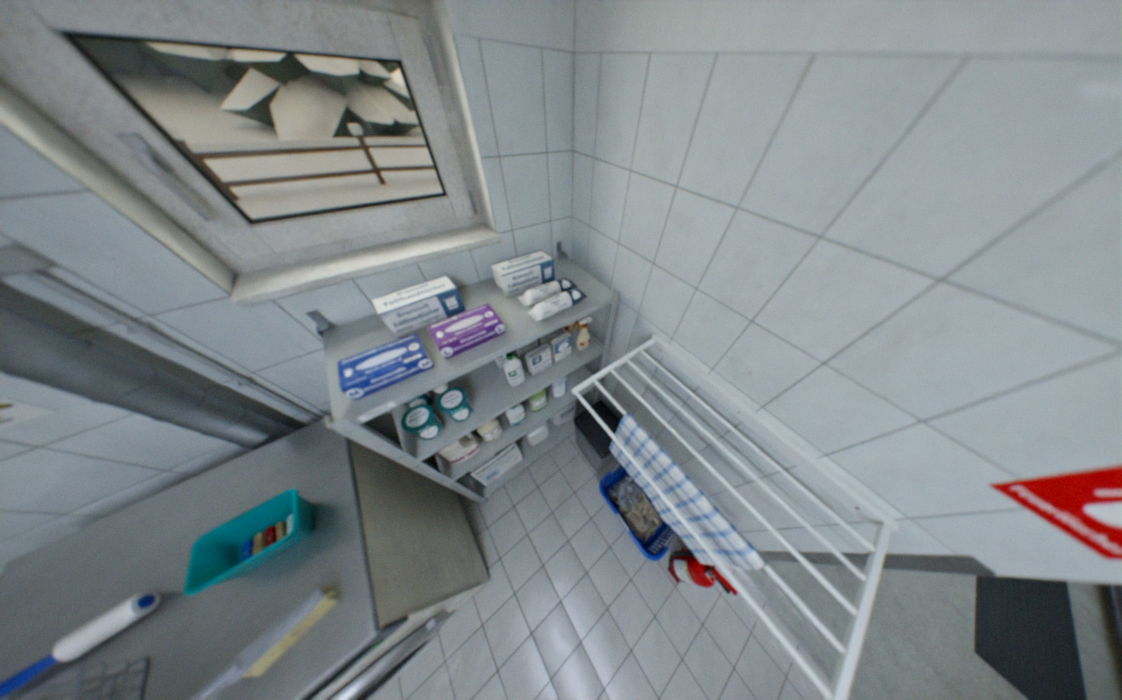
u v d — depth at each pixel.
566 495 1.747
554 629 1.324
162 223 0.567
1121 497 0.377
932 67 0.346
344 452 0.816
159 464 0.781
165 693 0.497
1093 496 0.396
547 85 0.785
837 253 0.508
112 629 0.525
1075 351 0.356
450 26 0.597
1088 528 0.413
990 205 0.358
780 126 0.491
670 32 0.562
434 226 0.944
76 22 0.411
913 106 0.370
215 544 0.608
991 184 0.350
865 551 0.749
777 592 1.476
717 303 0.772
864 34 0.376
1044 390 0.390
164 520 0.674
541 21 0.684
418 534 0.957
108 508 0.770
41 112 0.444
